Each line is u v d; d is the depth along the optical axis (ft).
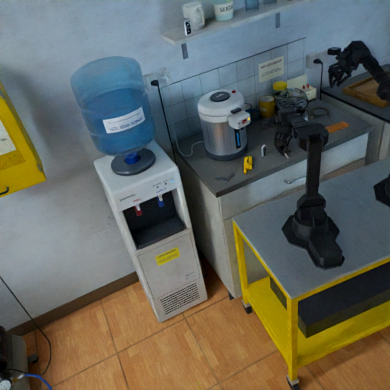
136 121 4.682
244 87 6.384
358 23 6.729
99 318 7.242
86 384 6.286
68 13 4.779
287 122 5.198
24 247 6.274
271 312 5.919
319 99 7.281
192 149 6.108
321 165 5.786
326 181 5.694
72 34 4.919
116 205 5.118
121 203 5.129
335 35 6.657
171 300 6.653
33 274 6.632
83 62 5.151
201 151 6.016
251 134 6.160
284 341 5.524
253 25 5.909
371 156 6.398
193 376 6.083
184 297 6.761
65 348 6.870
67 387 6.304
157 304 6.550
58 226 6.334
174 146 6.276
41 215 6.095
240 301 7.004
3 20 4.542
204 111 5.261
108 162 5.599
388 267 5.816
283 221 5.195
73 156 5.796
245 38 5.966
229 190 5.226
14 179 4.974
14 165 4.876
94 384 6.262
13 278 6.503
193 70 5.880
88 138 5.745
